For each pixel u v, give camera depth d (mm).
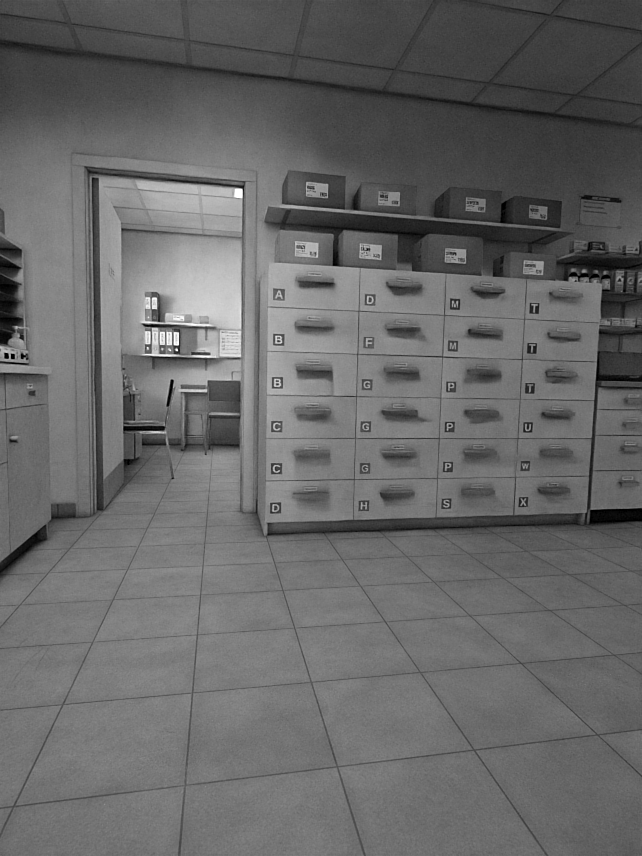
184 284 6594
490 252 3523
